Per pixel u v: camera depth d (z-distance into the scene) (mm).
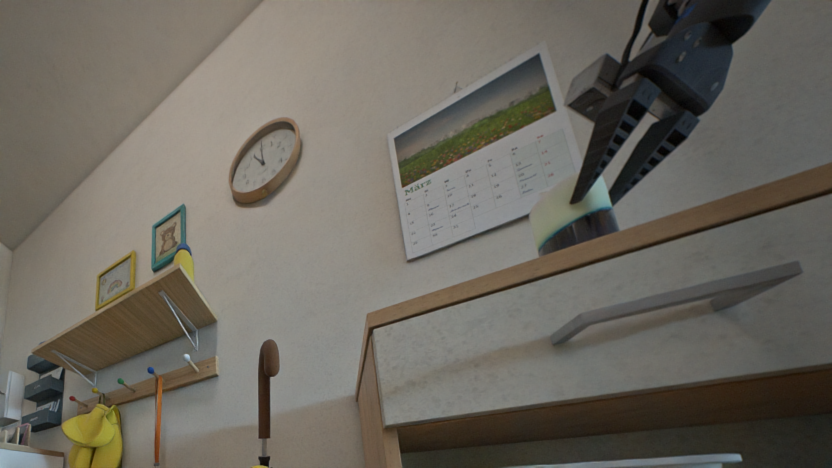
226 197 876
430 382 294
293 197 749
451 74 588
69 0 893
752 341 198
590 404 251
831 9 363
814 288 189
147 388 920
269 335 731
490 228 512
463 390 279
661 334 220
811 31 369
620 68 267
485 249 519
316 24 784
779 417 327
